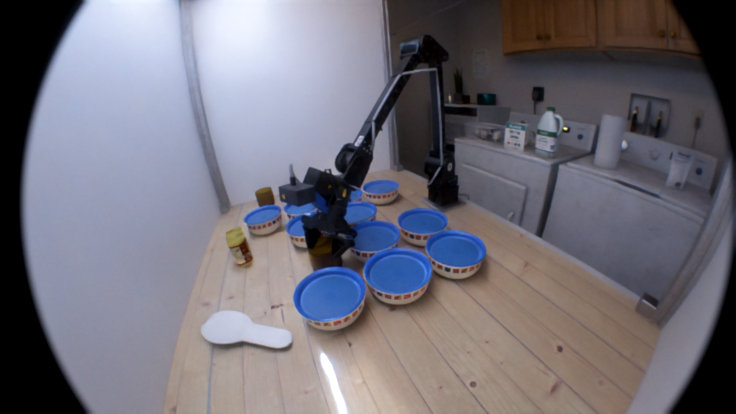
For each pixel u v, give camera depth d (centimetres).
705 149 51.3
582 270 45.6
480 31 172.3
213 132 86.8
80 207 19.2
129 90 33.4
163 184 48.0
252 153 98.3
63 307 12.3
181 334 37.2
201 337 37.4
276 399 27.9
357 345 37.7
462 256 51.0
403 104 204.7
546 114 88.9
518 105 166.7
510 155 107.6
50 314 9.9
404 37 178.9
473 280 49.8
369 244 58.8
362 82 107.3
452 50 201.7
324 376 32.2
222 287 51.8
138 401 17.9
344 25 92.1
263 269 58.7
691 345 11.1
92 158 22.7
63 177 16.1
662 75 63.3
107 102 26.2
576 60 109.4
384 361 34.5
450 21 187.9
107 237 24.5
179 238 51.4
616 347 26.2
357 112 112.4
